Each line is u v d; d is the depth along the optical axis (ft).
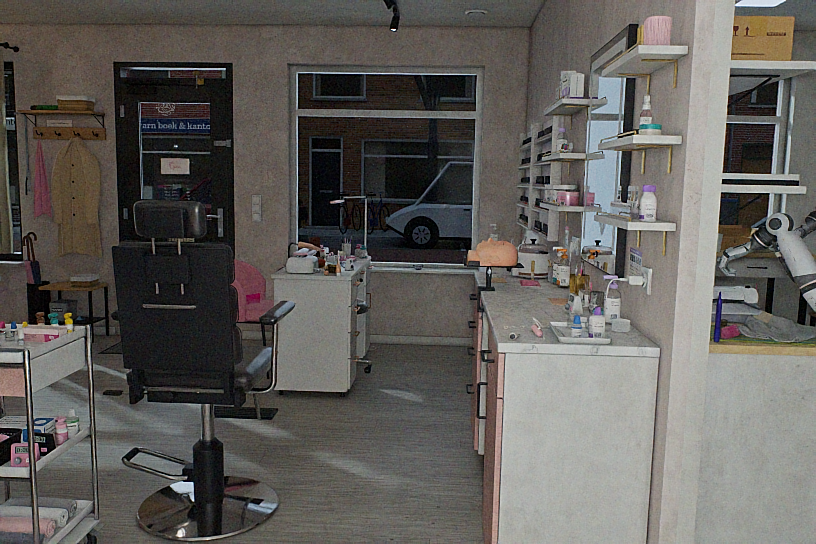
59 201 19.018
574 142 11.610
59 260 19.692
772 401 6.695
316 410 13.747
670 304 6.537
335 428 12.775
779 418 6.713
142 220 7.898
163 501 9.567
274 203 19.174
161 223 7.792
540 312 8.486
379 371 16.637
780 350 6.612
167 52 18.792
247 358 9.240
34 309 19.222
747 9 15.944
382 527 9.164
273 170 19.059
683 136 6.295
